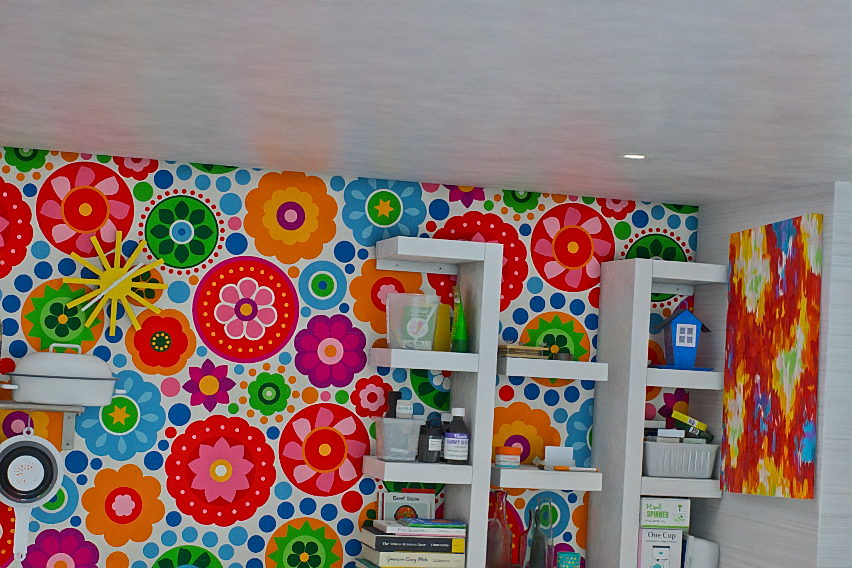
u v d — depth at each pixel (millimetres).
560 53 2718
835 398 4197
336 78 3093
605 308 4889
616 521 4687
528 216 4899
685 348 4773
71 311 4557
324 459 4722
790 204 4447
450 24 2536
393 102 3343
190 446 4627
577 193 4874
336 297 4745
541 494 4881
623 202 4975
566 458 4712
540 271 4902
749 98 3047
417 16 2491
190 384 4633
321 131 3843
